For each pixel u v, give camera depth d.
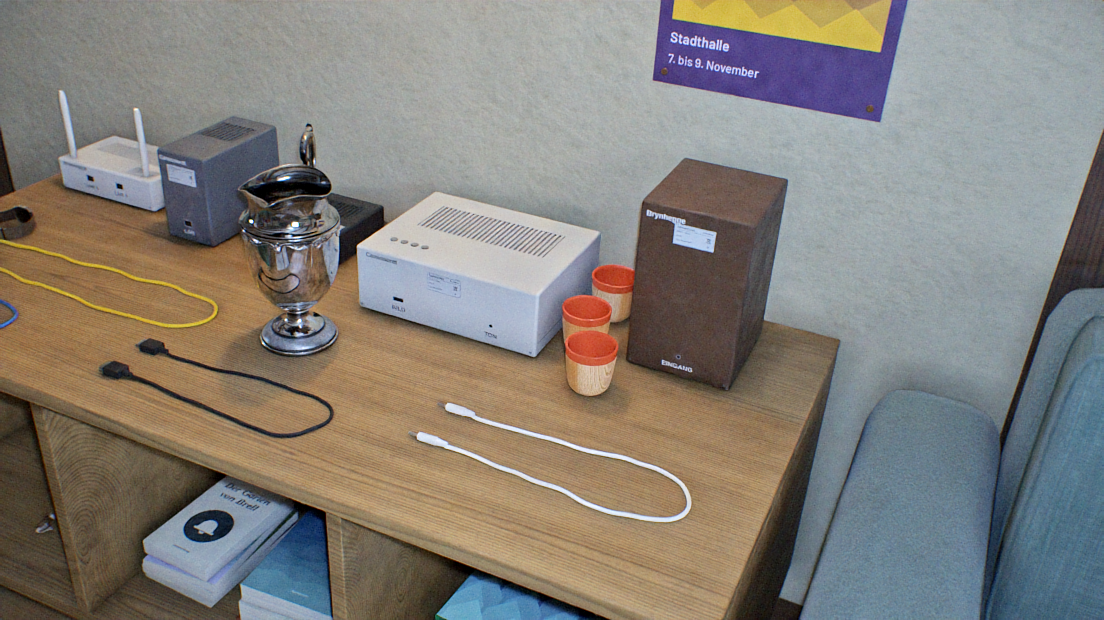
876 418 1.343
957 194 1.283
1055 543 1.086
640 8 1.347
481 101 1.508
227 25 1.641
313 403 1.240
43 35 1.818
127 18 1.721
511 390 1.285
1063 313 1.198
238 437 1.176
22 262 1.498
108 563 1.467
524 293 1.305
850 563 1.091
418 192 1.628
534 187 1.534
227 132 1.593
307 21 1.574
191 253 1.550
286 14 1.584
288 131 1.684
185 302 1.426
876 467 1.235
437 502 1.099
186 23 1.673
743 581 1.069
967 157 1.259
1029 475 1.133
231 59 1.667
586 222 1.523
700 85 1.357
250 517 1.543
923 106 1.254
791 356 1.389
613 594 0.998
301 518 1.514
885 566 1.081
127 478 1.457
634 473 1.158
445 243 1.406
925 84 1.242
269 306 1.429
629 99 1.409
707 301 1.258
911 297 1.366
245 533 1.513
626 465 1.169
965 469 1.235
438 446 1.181
